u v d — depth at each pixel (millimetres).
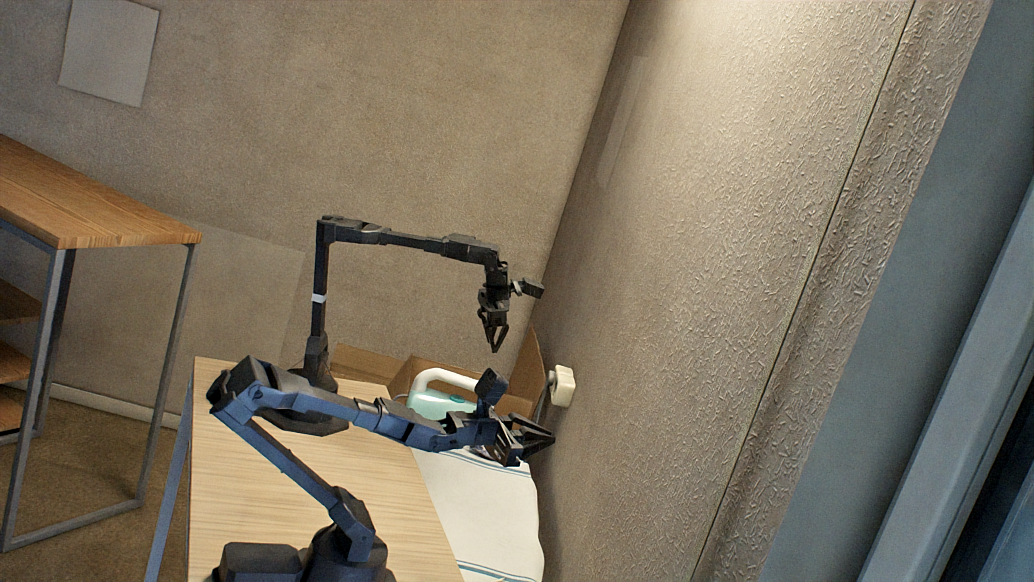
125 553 2962
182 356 3727
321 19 3418
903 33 1031
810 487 980
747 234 1365
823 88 1227
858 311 951
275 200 3581
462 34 3450
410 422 1465
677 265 1707
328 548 1498
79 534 2983
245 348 3728
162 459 3552
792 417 1036
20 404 3621
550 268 3533
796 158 1253
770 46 1517
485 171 3582
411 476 1992
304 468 1442
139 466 3459
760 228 1316
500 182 3595
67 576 2781
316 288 2030
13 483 2736
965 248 919
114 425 3683
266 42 3432
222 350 3727
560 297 3059
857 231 1005
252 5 3397
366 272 3667
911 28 1015
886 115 1015
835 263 1038
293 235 3619
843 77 1169
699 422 1341
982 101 882
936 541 868
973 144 893
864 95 1089
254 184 3563
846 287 994
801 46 1363
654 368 1664
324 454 1969
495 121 3535
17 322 3213
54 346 3352
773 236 1256
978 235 916
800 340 1073
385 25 3432
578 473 2040
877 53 1086
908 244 916
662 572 1317
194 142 3514
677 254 1729
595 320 2344
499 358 3778
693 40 2125
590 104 3532
